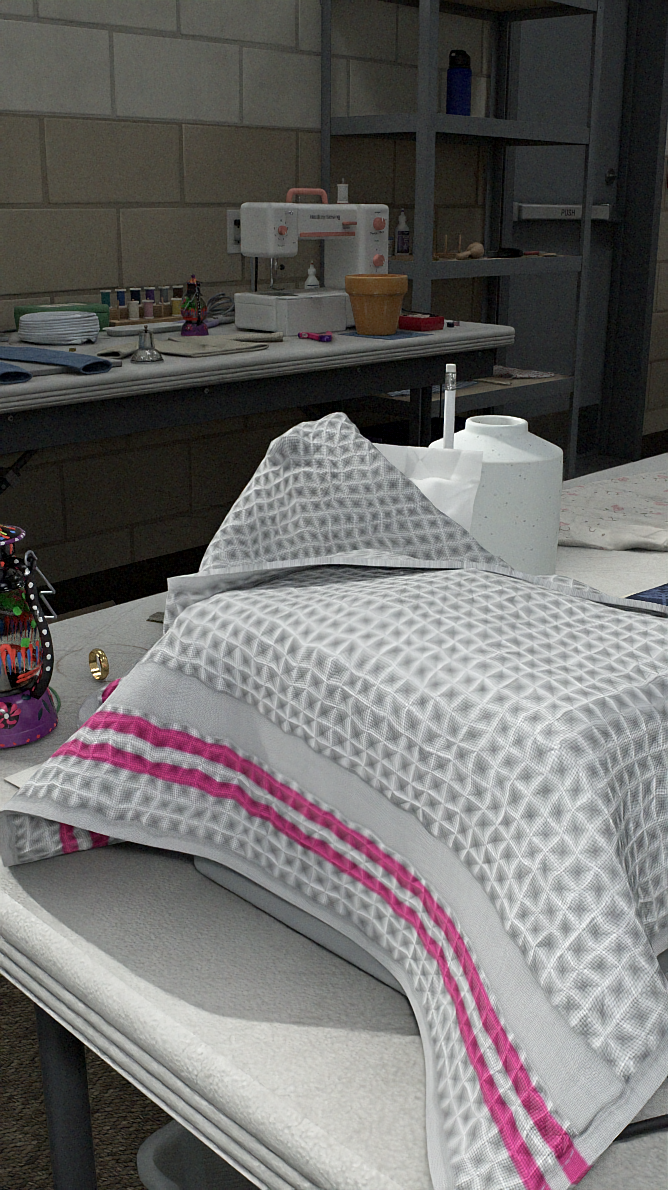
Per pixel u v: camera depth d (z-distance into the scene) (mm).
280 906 487
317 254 3375
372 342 2524
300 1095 403
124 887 525
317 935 474
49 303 2788
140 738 474
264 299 2642
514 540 837
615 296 4774
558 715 372
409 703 402
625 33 4471
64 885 526
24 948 500
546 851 357
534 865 359
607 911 342
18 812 479
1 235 2658
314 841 454
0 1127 1358
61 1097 727
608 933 339
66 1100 728
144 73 2826
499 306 4017
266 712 458
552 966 346
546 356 4573
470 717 385
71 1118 733
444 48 3553
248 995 454
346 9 3237
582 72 4330
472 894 387
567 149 4370
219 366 2217
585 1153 325
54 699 721
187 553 3276
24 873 535
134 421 2159
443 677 399
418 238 3104
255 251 2625
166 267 3007
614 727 376
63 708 709
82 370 2041
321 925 470
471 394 3393
